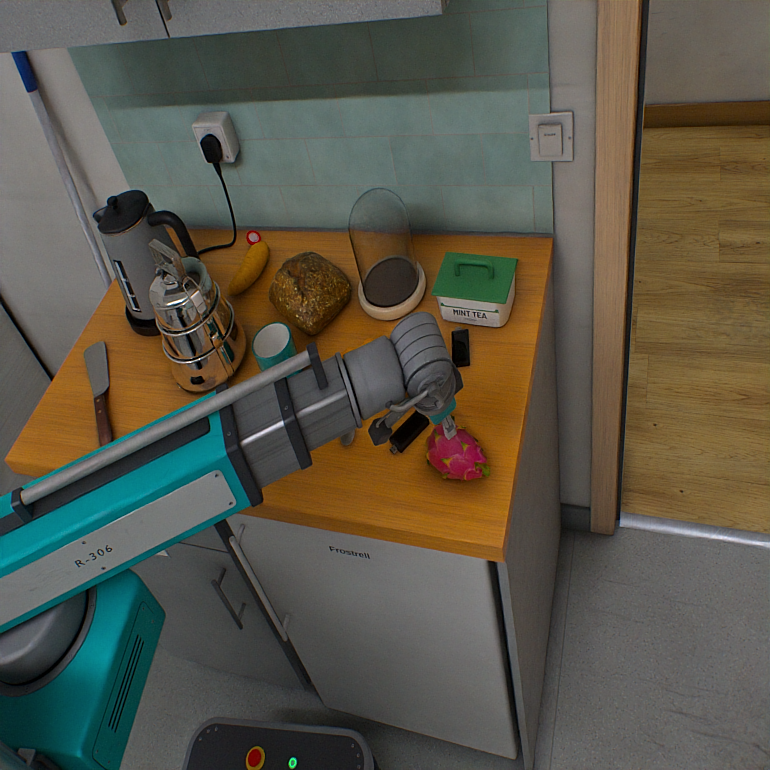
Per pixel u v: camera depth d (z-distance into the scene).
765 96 2.920
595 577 2.044
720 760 1.720
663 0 2.805
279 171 1.611
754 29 2.774
